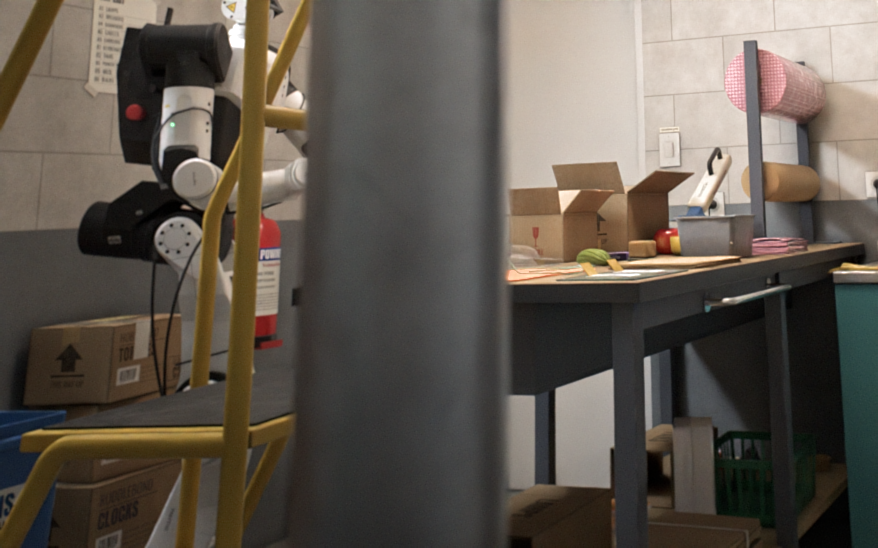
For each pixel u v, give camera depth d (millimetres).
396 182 120
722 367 3798
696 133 3967
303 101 2709
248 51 1227
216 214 1733
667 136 3997
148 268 3243
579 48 4286
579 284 1982
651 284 1990
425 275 118
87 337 2812
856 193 3719
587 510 2536
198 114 2226
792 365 3710
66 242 3012
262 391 1425
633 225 3085
